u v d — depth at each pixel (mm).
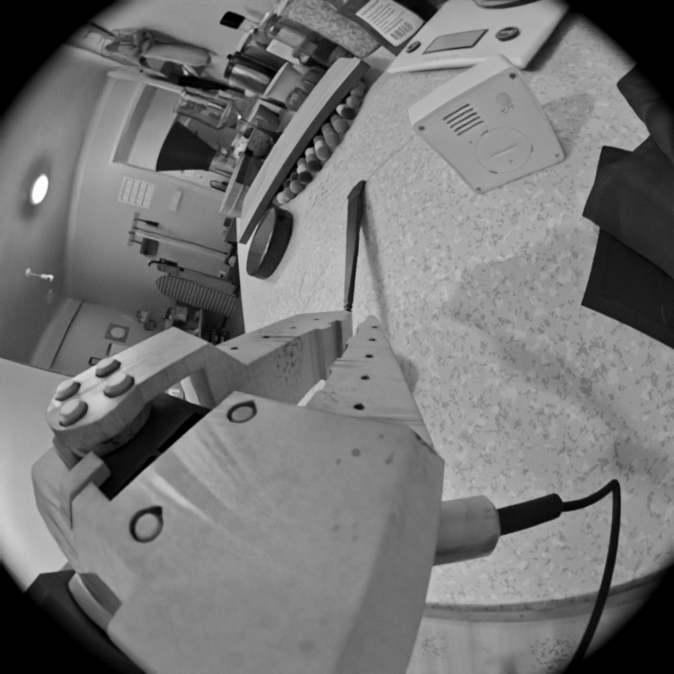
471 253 106
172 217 2590
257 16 309
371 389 52
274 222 268
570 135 66
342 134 237
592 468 53
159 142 3160
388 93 184
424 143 139
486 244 101
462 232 111
